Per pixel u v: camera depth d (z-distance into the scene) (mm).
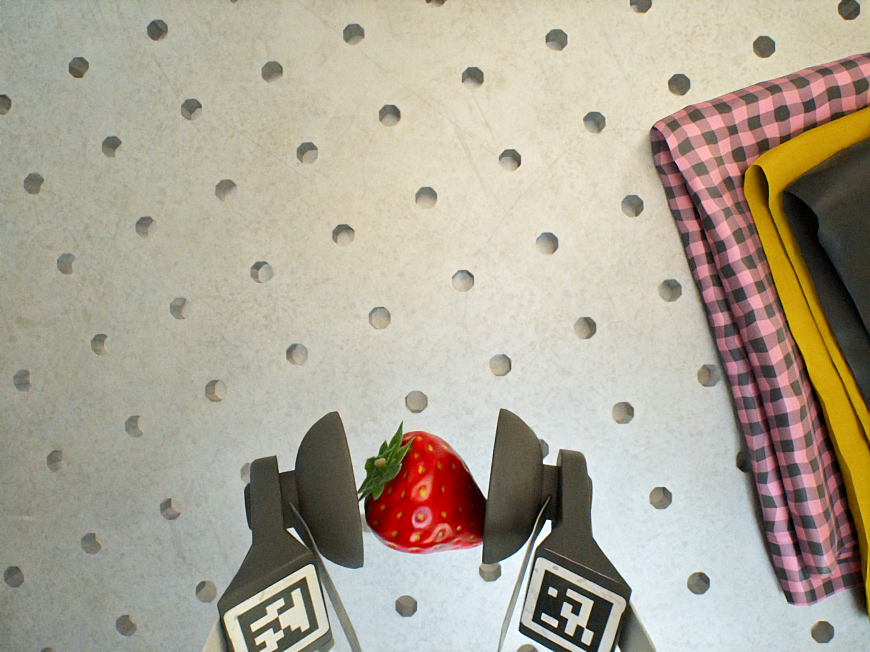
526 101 281
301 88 286
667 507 277
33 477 290
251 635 97
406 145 283
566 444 279
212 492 286
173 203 288
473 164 282
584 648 104
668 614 276
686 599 276
